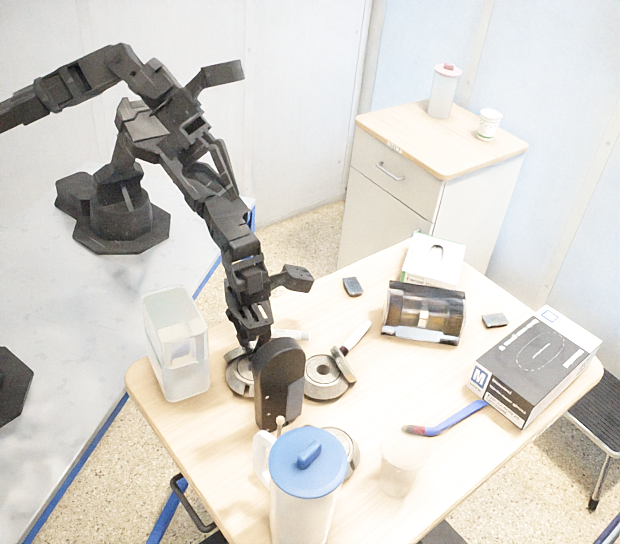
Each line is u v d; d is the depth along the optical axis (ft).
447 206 6.459
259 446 2.594
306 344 3.636
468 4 7.040
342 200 10.028
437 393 3.470
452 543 5.365
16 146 6.064
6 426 3.102
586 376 3.734
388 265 4.350
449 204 6.464
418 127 6.841
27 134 6.072
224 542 5.109
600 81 6.159
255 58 7.399
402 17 7.869
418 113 7.145
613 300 6.902
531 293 7.779
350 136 9.339
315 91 8.362
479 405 3.401
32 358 3.462
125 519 5.402
